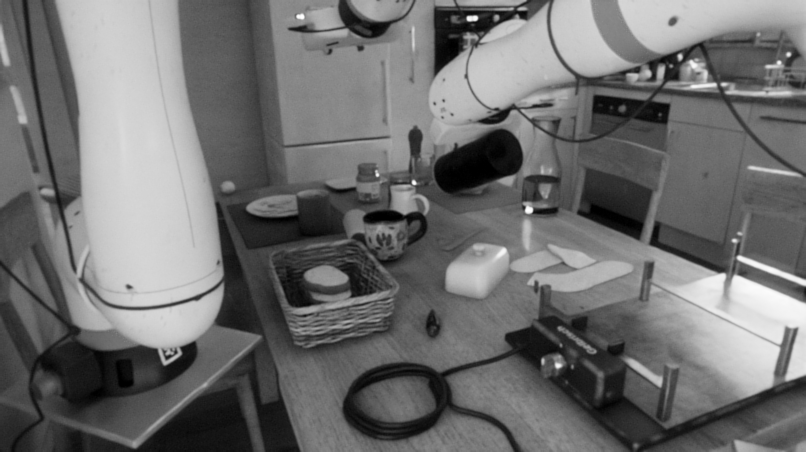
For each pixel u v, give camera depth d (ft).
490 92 2.493
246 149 10.750
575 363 2.145
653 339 2.538
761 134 8.091
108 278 1.688
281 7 8.156
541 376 2.419
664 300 2.902
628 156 5.817
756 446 1.944
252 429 4.424
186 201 1.689
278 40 8.281
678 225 9.709
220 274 1.892
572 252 3.681
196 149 1.740
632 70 11.535
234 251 10.232
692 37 1.699
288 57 8.417
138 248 1.641
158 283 1.691
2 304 3.378
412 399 2.283
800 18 1.739
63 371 2.122
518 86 2.379
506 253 3.408
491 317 2.931
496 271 3.246
